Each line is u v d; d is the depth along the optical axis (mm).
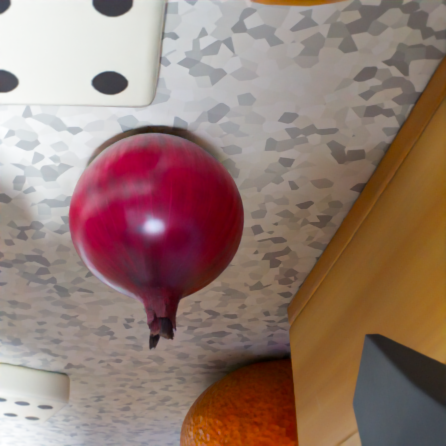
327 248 139
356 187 124
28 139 109
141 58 83
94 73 85
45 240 134
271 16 90
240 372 185
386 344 75
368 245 120
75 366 191
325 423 132
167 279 96
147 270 95
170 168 95
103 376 198
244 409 173
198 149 100
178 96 103
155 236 93
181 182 95
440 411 58
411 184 105
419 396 62
